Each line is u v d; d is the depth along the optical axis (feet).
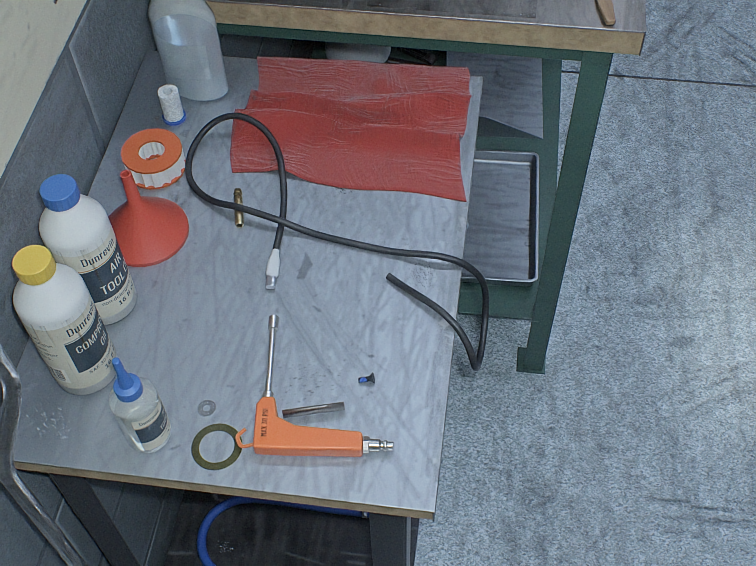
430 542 5.833
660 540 5.812
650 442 6.188
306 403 3.241
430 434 3.165
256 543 5.001
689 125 7.809
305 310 3.460
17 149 3.284
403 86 4.111
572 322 6.731
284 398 3.254
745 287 6.874
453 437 6.236
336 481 3.076
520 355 6.568
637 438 6.206
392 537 3.496
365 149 3.901
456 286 3.508
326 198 3.765
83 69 3.728
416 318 3.431
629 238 7.151
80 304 2.954
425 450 3.132
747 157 7.596
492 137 6.963
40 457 3.145
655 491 5.994
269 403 3.173
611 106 7.953
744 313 6.746
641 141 7.718
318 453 3.102
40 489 3.718
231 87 4.138
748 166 7.541
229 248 3.631
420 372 3.302
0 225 3.214
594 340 6.642
